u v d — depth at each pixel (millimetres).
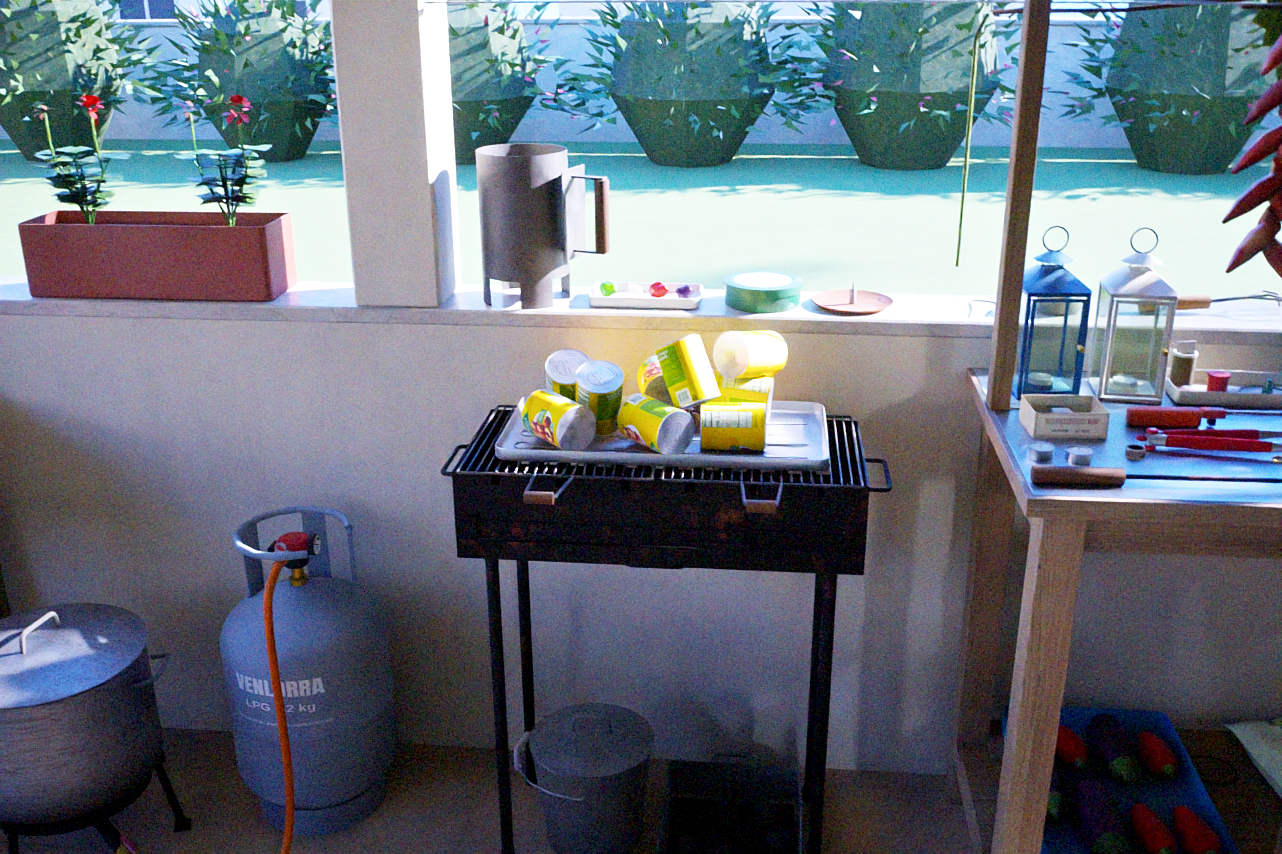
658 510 1878
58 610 2191
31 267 2249
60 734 1973
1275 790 2093
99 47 10069
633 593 2336
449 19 9322
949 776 2323
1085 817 1949
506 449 1900
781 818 2278
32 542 2441
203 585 2433
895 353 2117
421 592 2385
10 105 9869
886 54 9002
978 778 2140
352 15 2014
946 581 2258
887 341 2111
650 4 9338
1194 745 2222
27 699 1939
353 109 2068
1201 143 9064
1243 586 2199
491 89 9424
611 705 2262
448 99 2181
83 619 2150
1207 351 2058
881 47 9012
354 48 2032
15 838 2037
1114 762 2090
